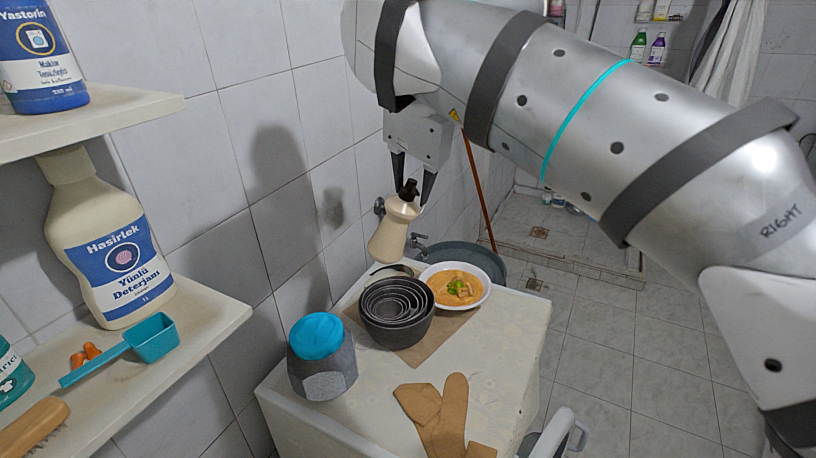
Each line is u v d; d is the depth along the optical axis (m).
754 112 0.214
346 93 1.060
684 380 1.834
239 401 0.955
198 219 0.743
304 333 0.836
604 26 2.577
